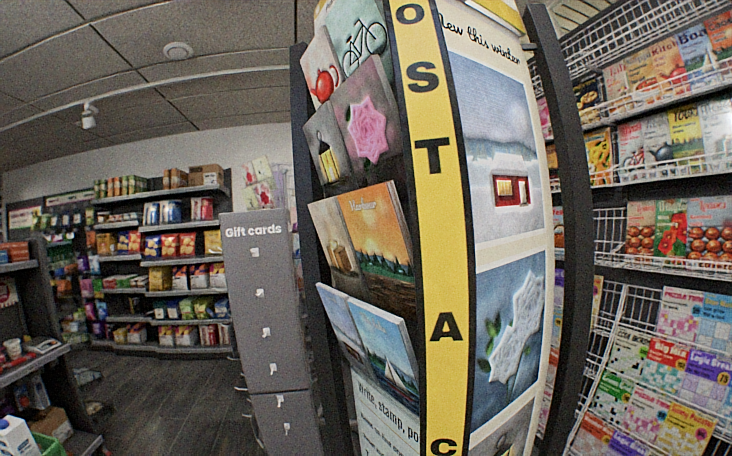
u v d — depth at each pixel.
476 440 0.284
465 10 0.303
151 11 1.022
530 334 0.335
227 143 3.083
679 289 0.682
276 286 0.930
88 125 1.616
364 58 0.300
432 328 0.201
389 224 0.260
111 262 2.624
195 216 2.607
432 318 0.201
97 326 2.439
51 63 1.022
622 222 0.984
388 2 0.201
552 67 0.339
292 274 0.949
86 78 1.344
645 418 0.625
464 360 0.194
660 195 0.779
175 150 2.950
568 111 0.337
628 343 0.849
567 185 0.357
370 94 0.266
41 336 0.911
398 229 0.250
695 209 0.610
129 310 2.644
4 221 2.279
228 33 1.415
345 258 0.380
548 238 0.360
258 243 0.920
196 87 1.991
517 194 0.320
